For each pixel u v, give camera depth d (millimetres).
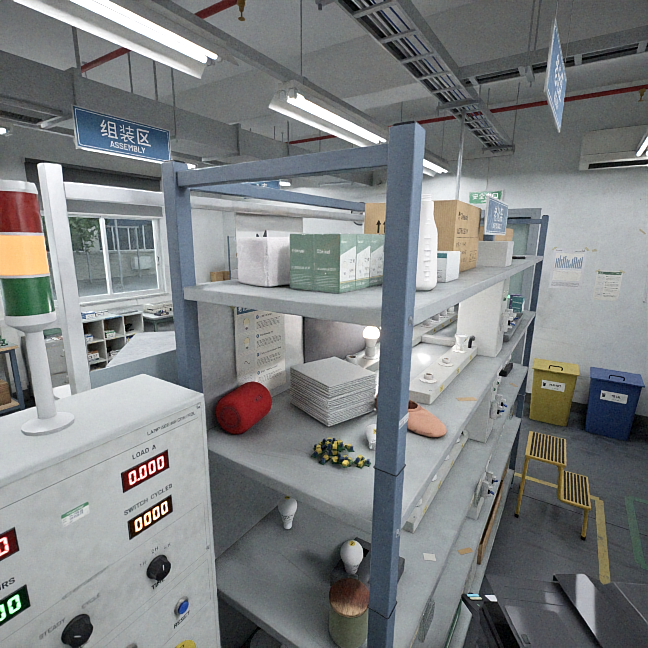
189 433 701
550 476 3074
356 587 887
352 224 5285
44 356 569
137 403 676
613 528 2526
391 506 645
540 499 2801
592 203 3799
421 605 955
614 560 2274
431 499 1322
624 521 2589
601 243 3818
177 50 1582
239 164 699
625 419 3584
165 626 713
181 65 1638
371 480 795
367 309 607
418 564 1075
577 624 799
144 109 2394
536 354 4321
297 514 1264
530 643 738
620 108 3559
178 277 846
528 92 3770
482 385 1315
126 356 3580
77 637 552
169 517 688
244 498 1161
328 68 2925
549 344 4231
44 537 517
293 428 1008
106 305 5148
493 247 1554
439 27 2460
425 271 795
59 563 538
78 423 602
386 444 628
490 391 1664
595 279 3898
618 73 3321
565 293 4062
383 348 599
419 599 971
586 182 3795
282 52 2995
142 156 2305
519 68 2019
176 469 687
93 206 4859
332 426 1021
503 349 1744
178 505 701
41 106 1986
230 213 6504
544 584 888
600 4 2025
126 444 599
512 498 2809
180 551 719
